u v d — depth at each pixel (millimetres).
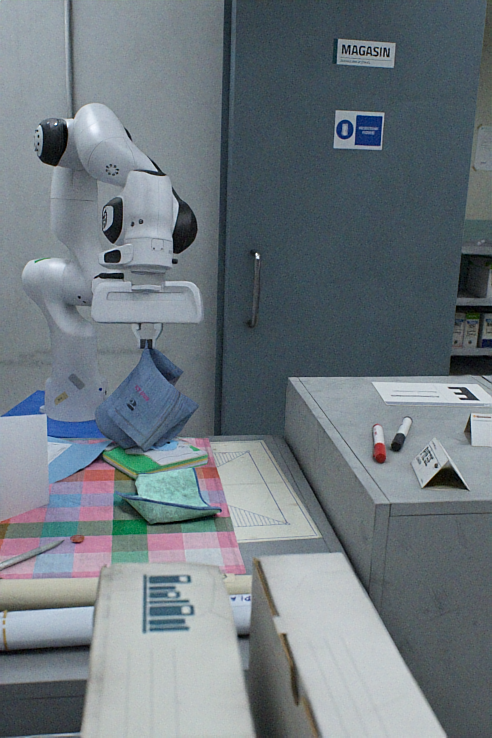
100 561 1112
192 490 1306
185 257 2658
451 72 2520
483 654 1126
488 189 5844
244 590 994
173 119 2539
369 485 1095
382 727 490
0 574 1070
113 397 1495
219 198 2476
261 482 1398
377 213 2575
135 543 1166
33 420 1230
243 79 2352
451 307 2737
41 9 2406
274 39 2346
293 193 2482
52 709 873
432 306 2716
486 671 1135
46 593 973
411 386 1567
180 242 1564
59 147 1757
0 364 2667
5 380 2683
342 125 2468
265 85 2374
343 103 2452
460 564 1083
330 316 2623
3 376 2679
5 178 2517
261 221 2477
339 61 2414
